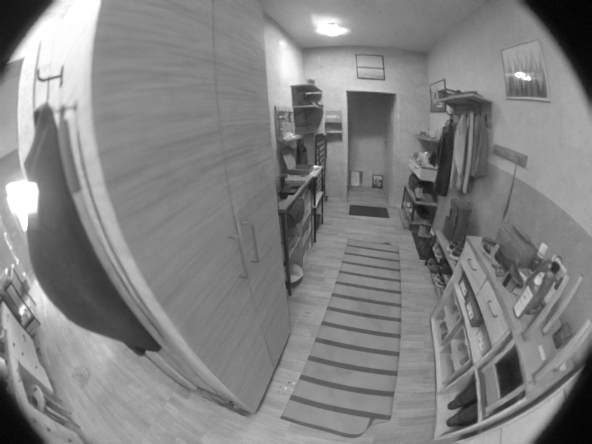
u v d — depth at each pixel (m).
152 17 0.183
